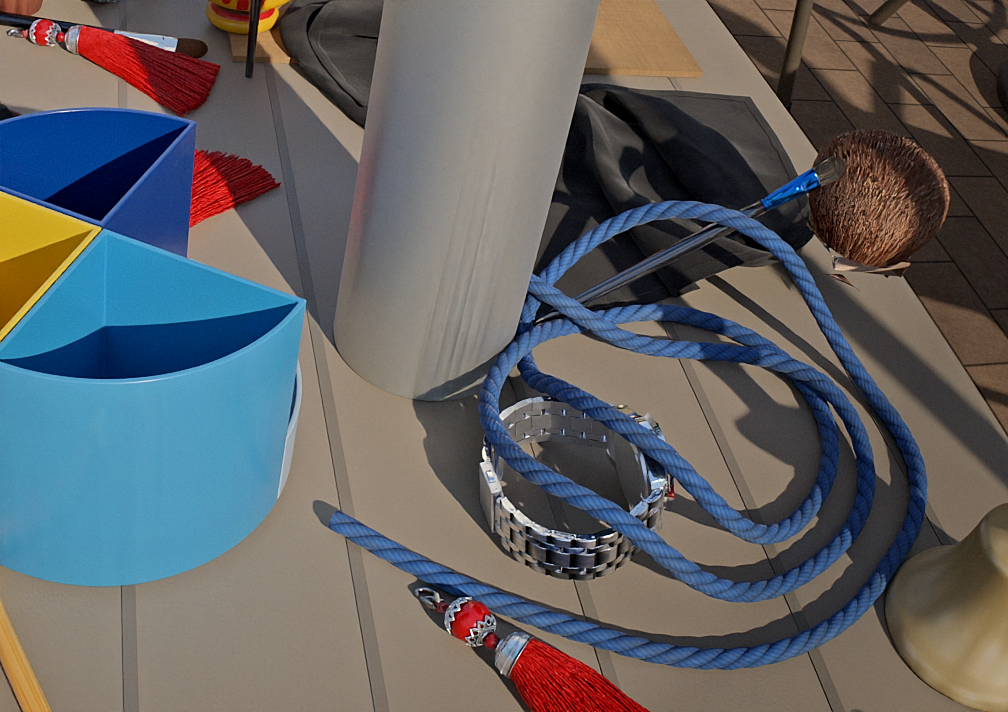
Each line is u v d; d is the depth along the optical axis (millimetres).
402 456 525
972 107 1988
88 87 740
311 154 702
